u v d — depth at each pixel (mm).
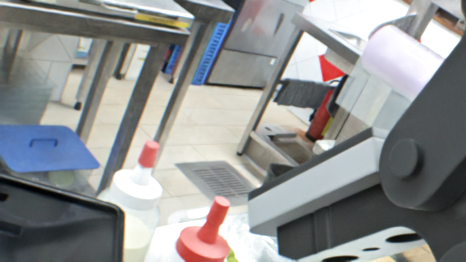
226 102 3688
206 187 2617
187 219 2317
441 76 72
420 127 73
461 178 70
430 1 817
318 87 3331
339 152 85
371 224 84
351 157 83
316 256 94
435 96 72
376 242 89
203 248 446
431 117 72
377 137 81
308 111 4155
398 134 75
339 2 3998
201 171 2720
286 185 93
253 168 3072
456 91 69
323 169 87
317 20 2986
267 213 96
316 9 4079
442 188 70
